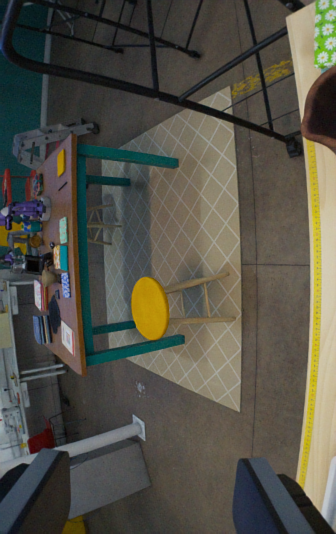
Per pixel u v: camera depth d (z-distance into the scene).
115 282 2.907
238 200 1.683
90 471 2.468
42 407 4.745
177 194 2.100
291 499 0.057
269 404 1.591
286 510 0.053
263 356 1.617
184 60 1.933
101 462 2.549
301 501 0.061
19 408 4.126
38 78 4.477
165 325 1.484
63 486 0.073
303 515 0.056
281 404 1.527
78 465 2.418
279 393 1.537
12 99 4.274
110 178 2.473
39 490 0.057
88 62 3.237
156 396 2.493
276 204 1.494
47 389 4.800
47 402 4.797
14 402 4.086
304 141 0.529
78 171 1.684
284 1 0.500
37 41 4.392
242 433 1.754
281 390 1.527
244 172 1.637
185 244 2.071
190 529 2.235
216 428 1.937
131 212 2.597
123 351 1.865
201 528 2.115
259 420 1.648
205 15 1.725
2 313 3.903
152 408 2.558
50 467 0.067
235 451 1.804
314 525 0.052
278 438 1.542
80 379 3.955
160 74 2.160
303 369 1.420
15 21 0.505
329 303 0.519
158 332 1.526
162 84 2.150
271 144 1.478
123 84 0.814
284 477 0.072
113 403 3.186
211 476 1.996
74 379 4.161
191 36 1.683
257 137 1.542
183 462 2.254
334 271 0.508
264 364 1.613
